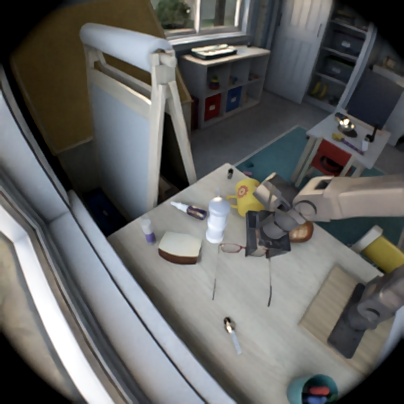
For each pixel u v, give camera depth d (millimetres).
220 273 567
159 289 531
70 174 1053
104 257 504
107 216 1021
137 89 660
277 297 530
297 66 2668
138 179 754
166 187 1693
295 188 436
